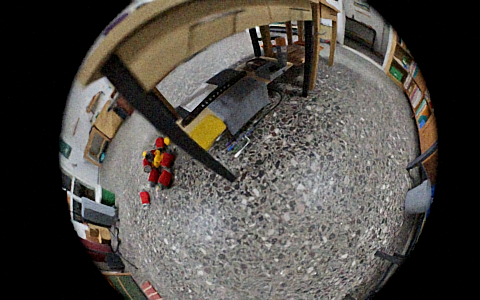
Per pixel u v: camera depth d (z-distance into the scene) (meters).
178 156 0.826
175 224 0.616
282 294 0.324
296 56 0.716
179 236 0.578
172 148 0.876
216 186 0.674
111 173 1.103
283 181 0.611
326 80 0.857
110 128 1.471
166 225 0.621
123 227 0.661
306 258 0.411
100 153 1.565
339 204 0.487
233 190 0.646
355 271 0.250
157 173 0.775
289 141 0.694
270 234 0.513
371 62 0.964
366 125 0.608
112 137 1.627
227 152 0.748
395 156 0.440
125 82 0.101
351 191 0.492
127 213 0.723
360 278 0.192
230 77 0.623
